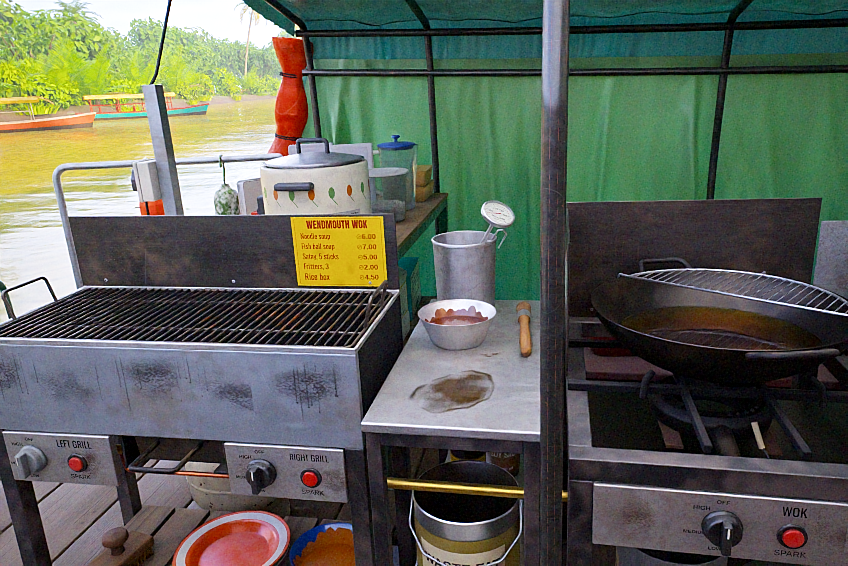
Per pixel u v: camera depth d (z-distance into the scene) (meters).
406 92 2.387
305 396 0.900
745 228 1.149
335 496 0.936
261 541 1.203
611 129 2.290
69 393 0.976
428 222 2.016
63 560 1.408
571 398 0.941
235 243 1.135
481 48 2.294
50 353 0.960
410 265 2.263
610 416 1.123
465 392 0.902
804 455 0.769
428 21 2.203
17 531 1.080
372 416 0.852
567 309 0.978
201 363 0.916
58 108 49.633
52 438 1.003
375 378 0.962
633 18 2.143
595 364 1.491
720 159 2.268
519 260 2.604
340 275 1.115
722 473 0.763
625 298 1.106
